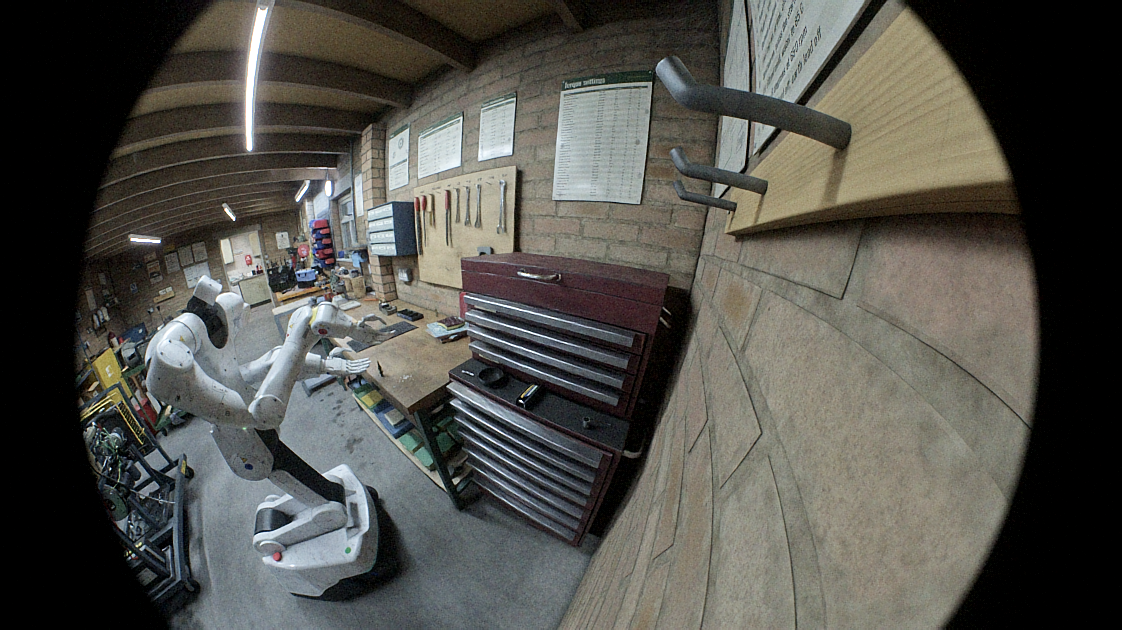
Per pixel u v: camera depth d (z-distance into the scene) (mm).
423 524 998
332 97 744
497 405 700
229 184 929
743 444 127
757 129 159
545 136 753
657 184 658
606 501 1249
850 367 54
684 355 537
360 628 436
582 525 767
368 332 657
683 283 740
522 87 696
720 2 219
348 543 568
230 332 343
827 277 75
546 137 753
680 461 266
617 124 623
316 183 2114
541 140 766
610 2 397
